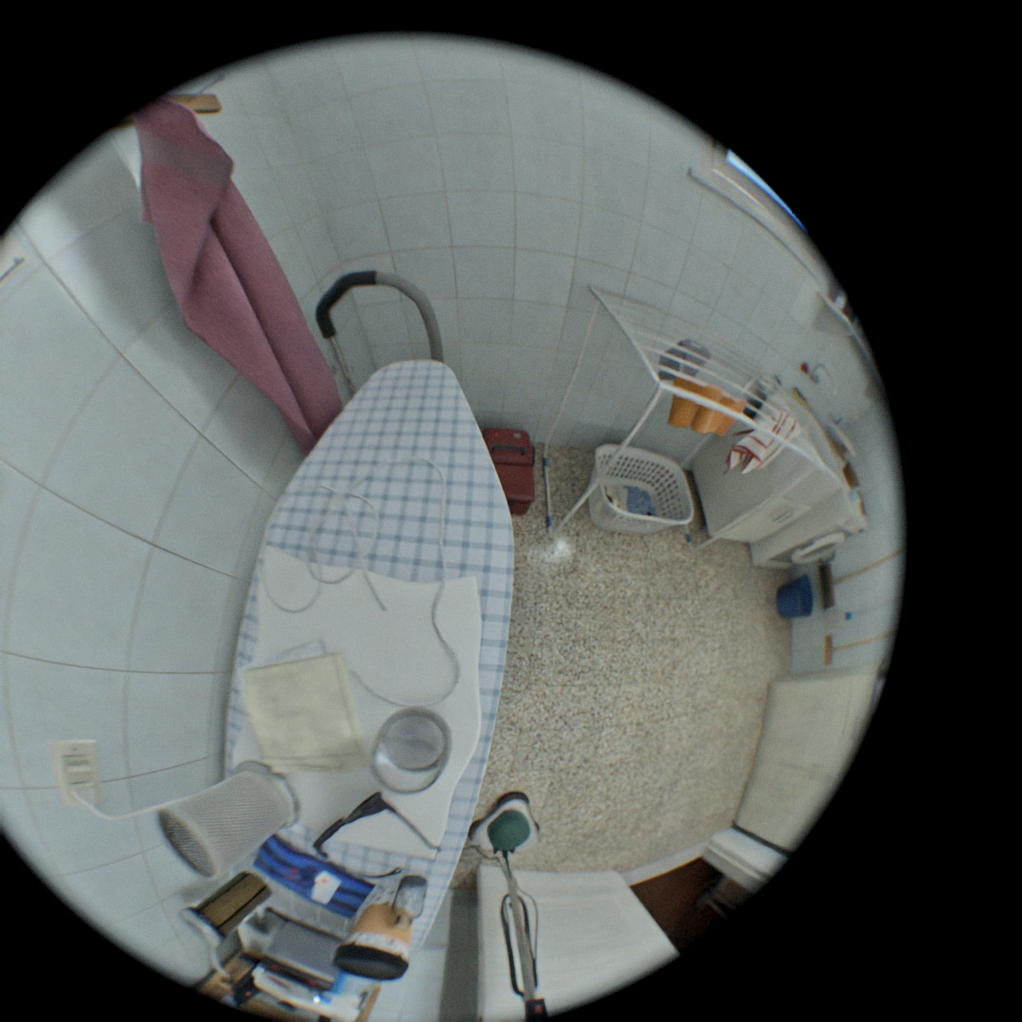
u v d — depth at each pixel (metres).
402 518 0.386
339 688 0.311
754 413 0.567
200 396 0.355
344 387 0.865
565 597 1.094
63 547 0.165
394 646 0.326
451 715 0.284
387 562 0.367
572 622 1.049
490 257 0.577
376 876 0.179
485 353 0.960
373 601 0.351
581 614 1.052
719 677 0.723
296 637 0.350
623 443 0.553
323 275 0.584
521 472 1.132
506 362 0.977
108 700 0.199
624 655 0.938
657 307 0.465
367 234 0.549
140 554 0.288
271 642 0.353
